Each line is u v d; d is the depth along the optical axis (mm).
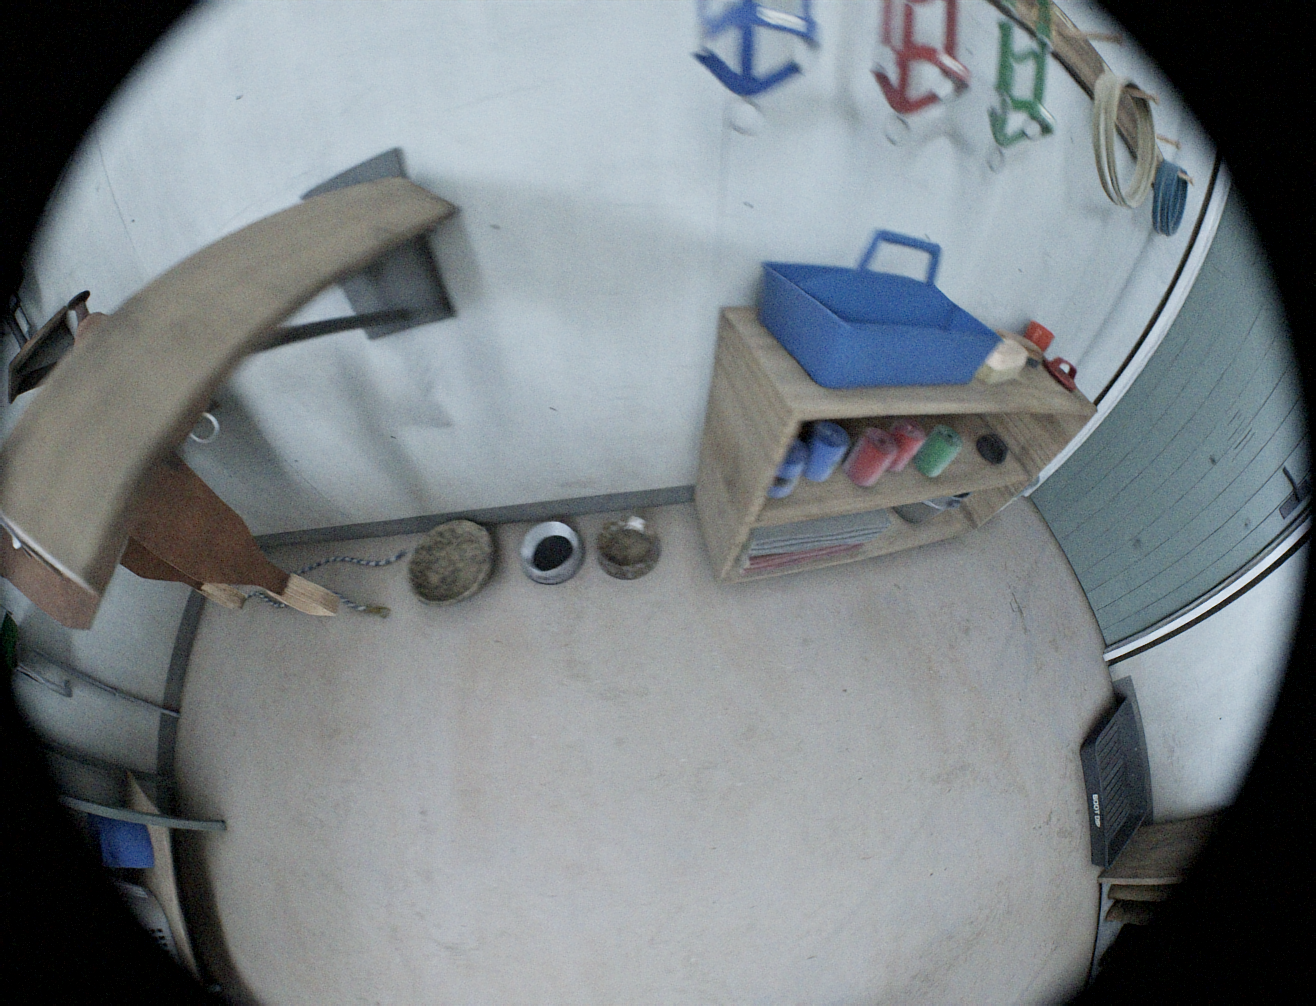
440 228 387
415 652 806
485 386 642
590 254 467
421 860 463
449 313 497
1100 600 623
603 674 781
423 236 384
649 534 988
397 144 266
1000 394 407
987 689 631
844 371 366
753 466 520
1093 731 399
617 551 986
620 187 387
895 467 672
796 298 386
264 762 514
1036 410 403
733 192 401
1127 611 483
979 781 481
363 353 520
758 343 471
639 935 387
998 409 396
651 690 754
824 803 553
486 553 989
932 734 600
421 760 629
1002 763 488
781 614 852
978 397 397
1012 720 552
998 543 912
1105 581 610
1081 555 741
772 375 416
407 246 388
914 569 895
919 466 681
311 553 1006
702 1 130
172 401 66
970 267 466
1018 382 439
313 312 422
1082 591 720
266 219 127
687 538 1012
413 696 730
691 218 433
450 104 244
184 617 682
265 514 846
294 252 143
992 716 580
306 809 467
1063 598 728
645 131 323
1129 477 511
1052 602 732
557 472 894
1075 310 484
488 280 473
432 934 327
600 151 341
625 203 407
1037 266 419
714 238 462
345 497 851
